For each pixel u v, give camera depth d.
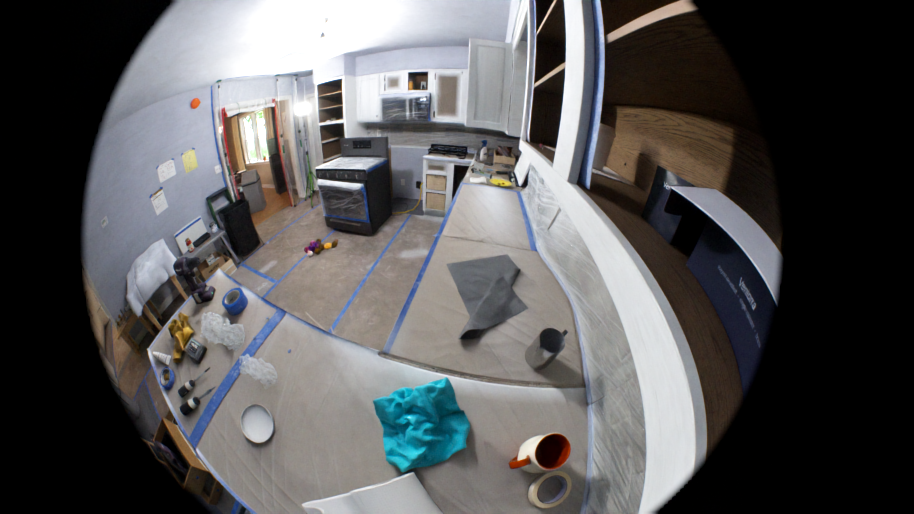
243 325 0.544
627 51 0.124
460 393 0.461
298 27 1.000
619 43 0.117
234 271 1.970
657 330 0.076
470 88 1.327
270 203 3.747
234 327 0.525
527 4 0.456
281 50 1.366
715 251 0.071
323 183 2.398
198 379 0.301
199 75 0.830
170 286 1.286
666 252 0.135
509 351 0.563
